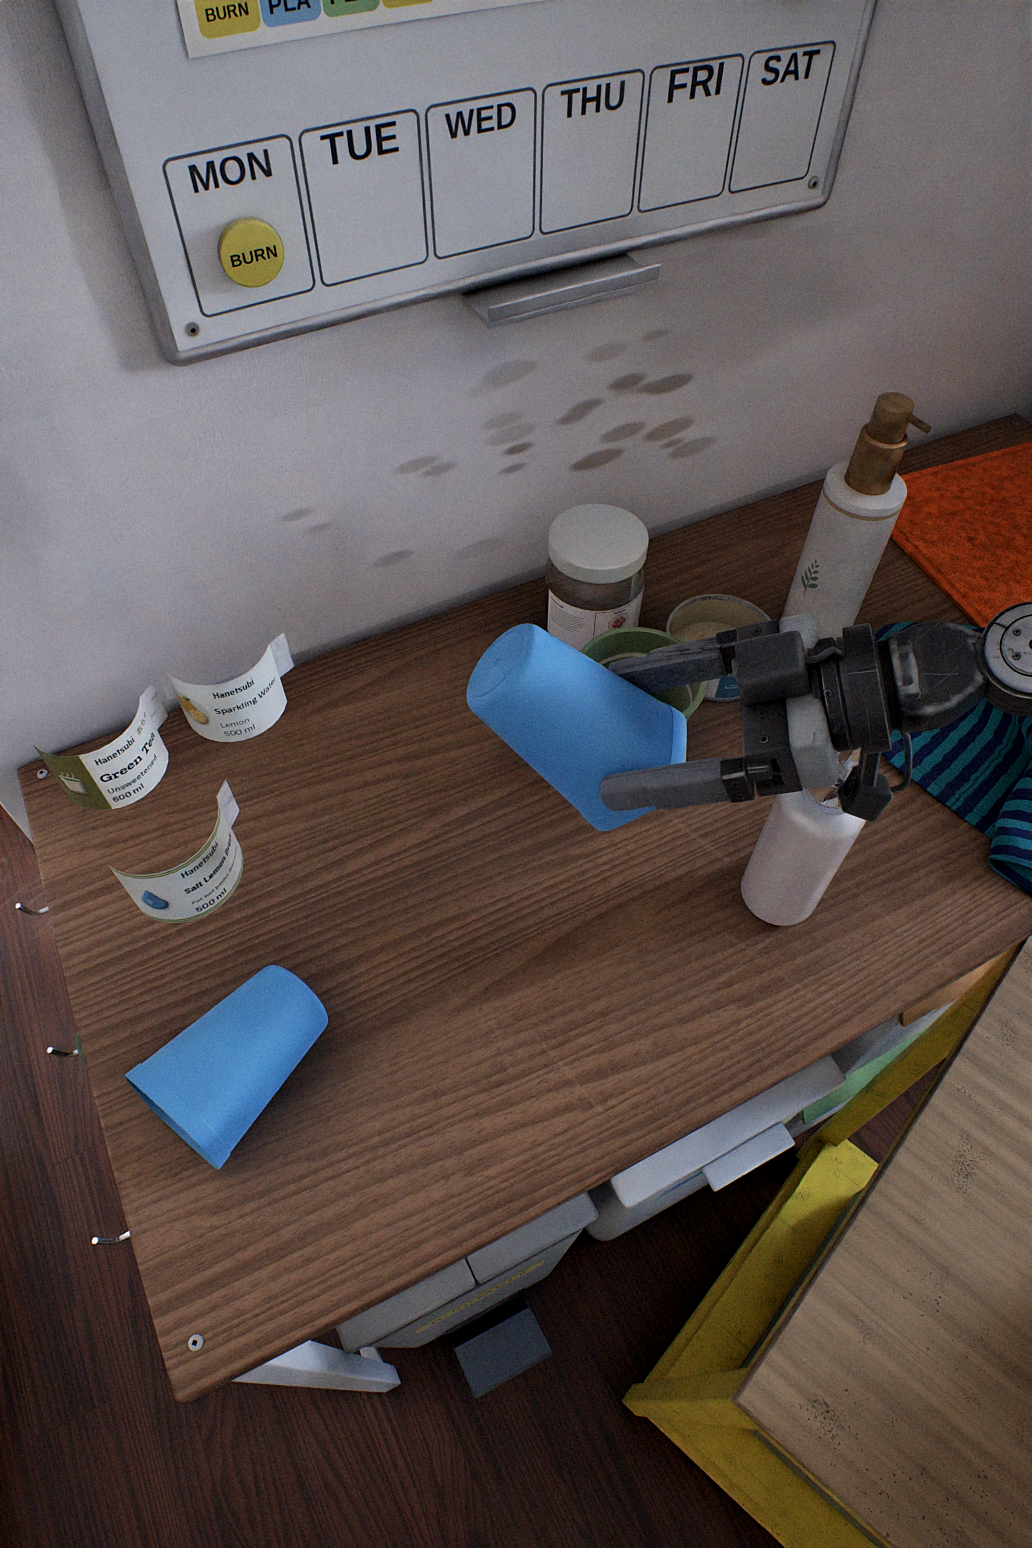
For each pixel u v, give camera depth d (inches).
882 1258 23.49
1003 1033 26.98
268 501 23.99
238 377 21.07
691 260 24.35
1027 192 27.94
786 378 29.42
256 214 18.23
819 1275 23.28
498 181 20.00
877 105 23.19
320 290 20.05
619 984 22.11
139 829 24.75
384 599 28.60
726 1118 36.28
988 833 24.38
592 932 22.92
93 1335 47.04
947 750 26.00
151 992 22.04
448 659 28.28
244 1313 18.03
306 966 22.43
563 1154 19.83
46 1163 52.19
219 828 19.12
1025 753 25.82
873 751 15.69
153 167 16.74
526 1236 33.76
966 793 25.13
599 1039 21.33
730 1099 20.49
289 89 16.79
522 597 29.84
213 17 15.34
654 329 25.55
